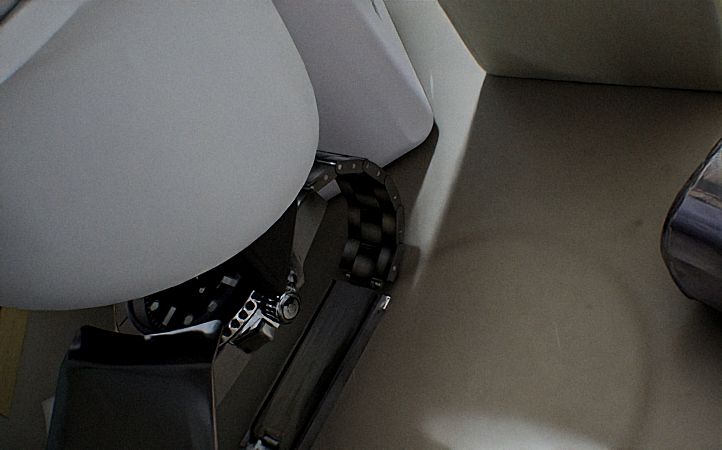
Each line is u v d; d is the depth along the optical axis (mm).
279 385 198
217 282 164
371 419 184
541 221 188
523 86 213
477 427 170
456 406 175
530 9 188
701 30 168
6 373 185
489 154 207
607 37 184
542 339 173
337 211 224
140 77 89
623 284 170
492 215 196
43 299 117
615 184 184
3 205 96
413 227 207
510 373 173
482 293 186
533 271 183
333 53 192
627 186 182
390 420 181
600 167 188
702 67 177
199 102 96
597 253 177
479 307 185
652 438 151
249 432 196
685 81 184
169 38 89
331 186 219
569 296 175
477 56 215
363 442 182
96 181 96
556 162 195
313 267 218
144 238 106
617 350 163
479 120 215
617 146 189
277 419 193
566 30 188
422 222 206
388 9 260
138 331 163
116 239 105
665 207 174
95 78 86
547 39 195
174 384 134
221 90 98
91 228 102
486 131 212
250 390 206
